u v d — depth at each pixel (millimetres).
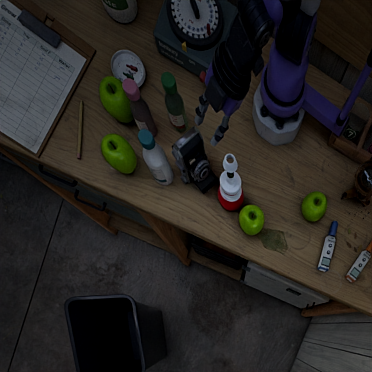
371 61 454
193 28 560
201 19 560
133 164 597
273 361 1669
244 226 639
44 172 682
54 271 1380
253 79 648
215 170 663
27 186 1304
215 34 570
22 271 1354
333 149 707
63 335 1432
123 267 1436
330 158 709
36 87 570
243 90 399
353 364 928
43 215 1335
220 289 1546
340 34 587
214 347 1590
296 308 1645
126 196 636
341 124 596
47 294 1390
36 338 1411
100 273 1420
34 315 1393
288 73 521
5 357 1397
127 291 1458
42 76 570
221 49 367
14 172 1286
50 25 563
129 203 650
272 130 631
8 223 1313
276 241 715
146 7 588
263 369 1665
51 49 565
